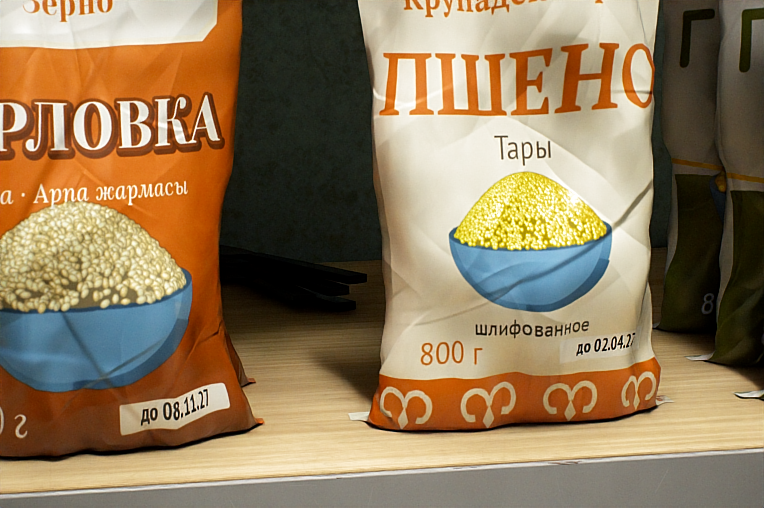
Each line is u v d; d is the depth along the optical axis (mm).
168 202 519
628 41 527
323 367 652
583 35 519
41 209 504
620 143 529
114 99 513
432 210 526
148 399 521
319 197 941
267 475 500
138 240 513
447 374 538
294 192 939
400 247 533
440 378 538
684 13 678
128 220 512
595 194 530
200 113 525
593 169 531
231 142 536
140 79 515
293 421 565
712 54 669
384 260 544
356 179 942
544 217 530
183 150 522
